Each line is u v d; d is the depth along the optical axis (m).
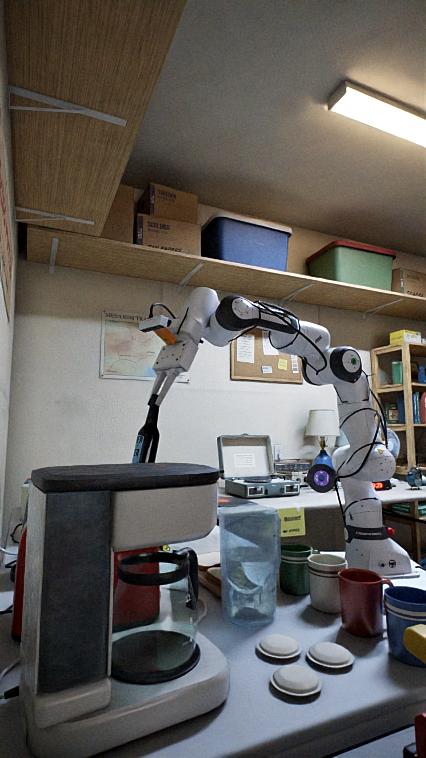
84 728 0.457
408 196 2.917
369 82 1.967
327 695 0.578
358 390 1.318
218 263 2.522
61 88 1.239
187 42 1.767
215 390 2.905
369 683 0.606
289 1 1.598
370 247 3.069
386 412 3.425
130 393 2.661
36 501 0.528
